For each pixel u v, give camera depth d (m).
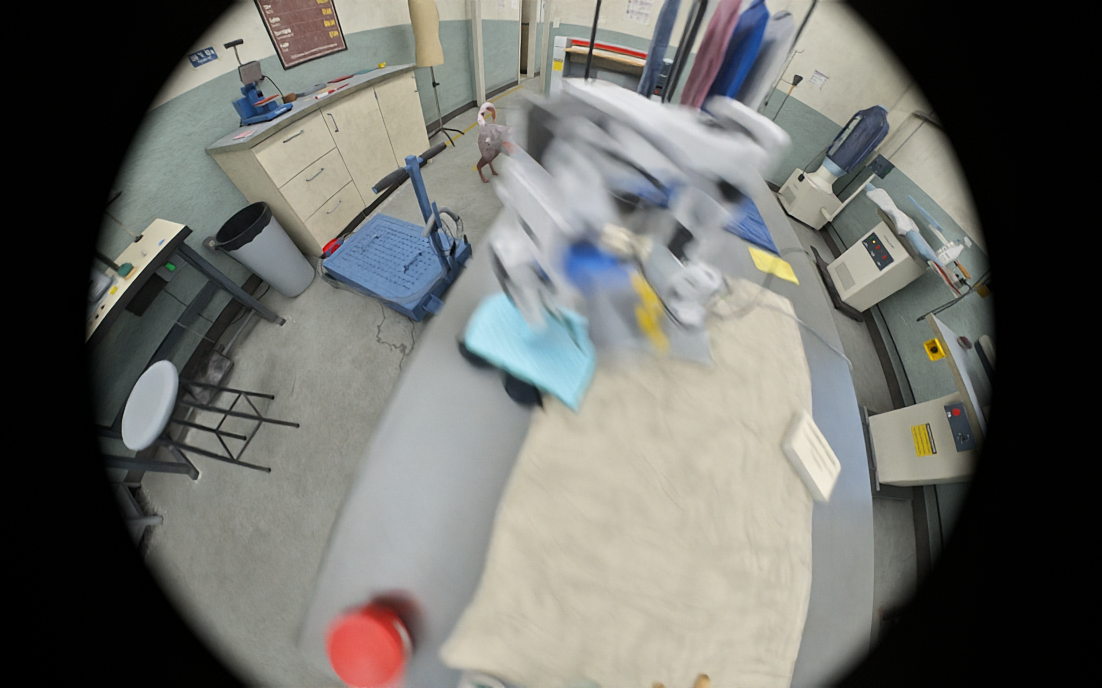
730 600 0.185
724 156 0.109
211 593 0.515
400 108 1.470
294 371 1.101
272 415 0.978
